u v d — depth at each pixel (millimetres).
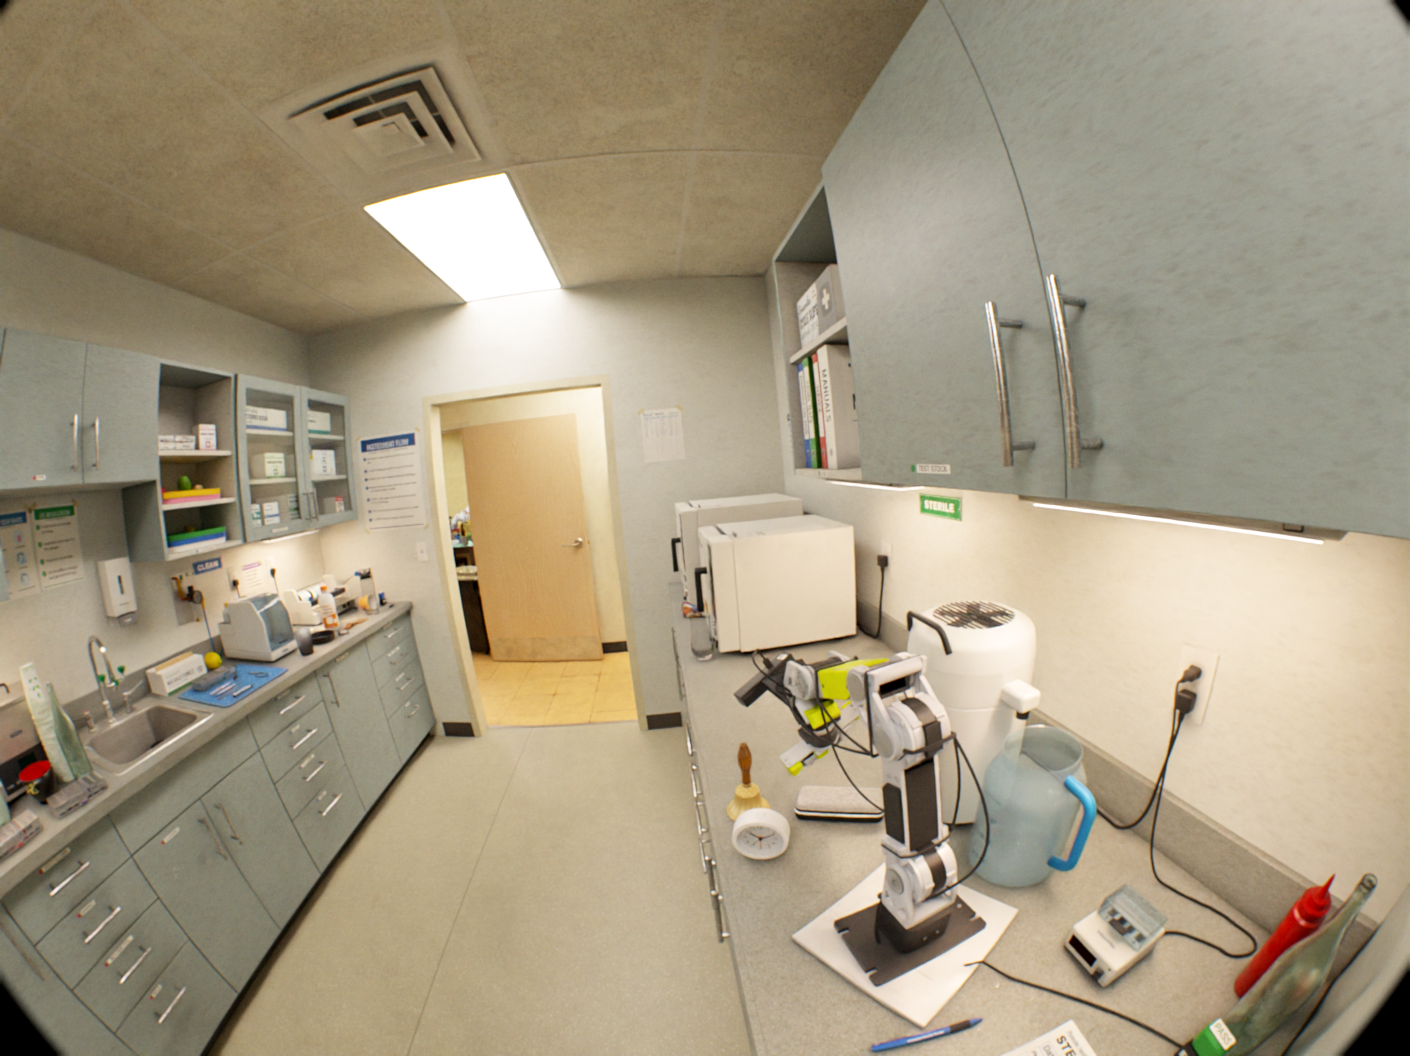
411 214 1390
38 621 463
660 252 2142
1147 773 468
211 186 756
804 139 1267
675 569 2188
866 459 843
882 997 336
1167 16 109
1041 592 786
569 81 918
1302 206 90
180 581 1192
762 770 902
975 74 347
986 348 475
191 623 1262
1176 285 218
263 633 1399
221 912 572
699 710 1193
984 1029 246
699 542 1848
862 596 1699
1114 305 286
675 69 923
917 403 647
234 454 1410
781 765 912
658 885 1430
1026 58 270
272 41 429
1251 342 165
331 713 1553
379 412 2377
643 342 2517
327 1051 426
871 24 732
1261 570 321
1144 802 445
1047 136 294
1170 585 481
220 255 1114
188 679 1073
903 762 441
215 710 956
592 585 3733
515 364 2451
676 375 2547
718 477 2606
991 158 380
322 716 1487
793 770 701
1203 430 220
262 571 1815
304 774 1261
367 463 2387
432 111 1000
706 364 2559
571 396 3771
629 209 1686
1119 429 306
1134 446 291
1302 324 120
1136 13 132
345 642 1747
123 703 772
